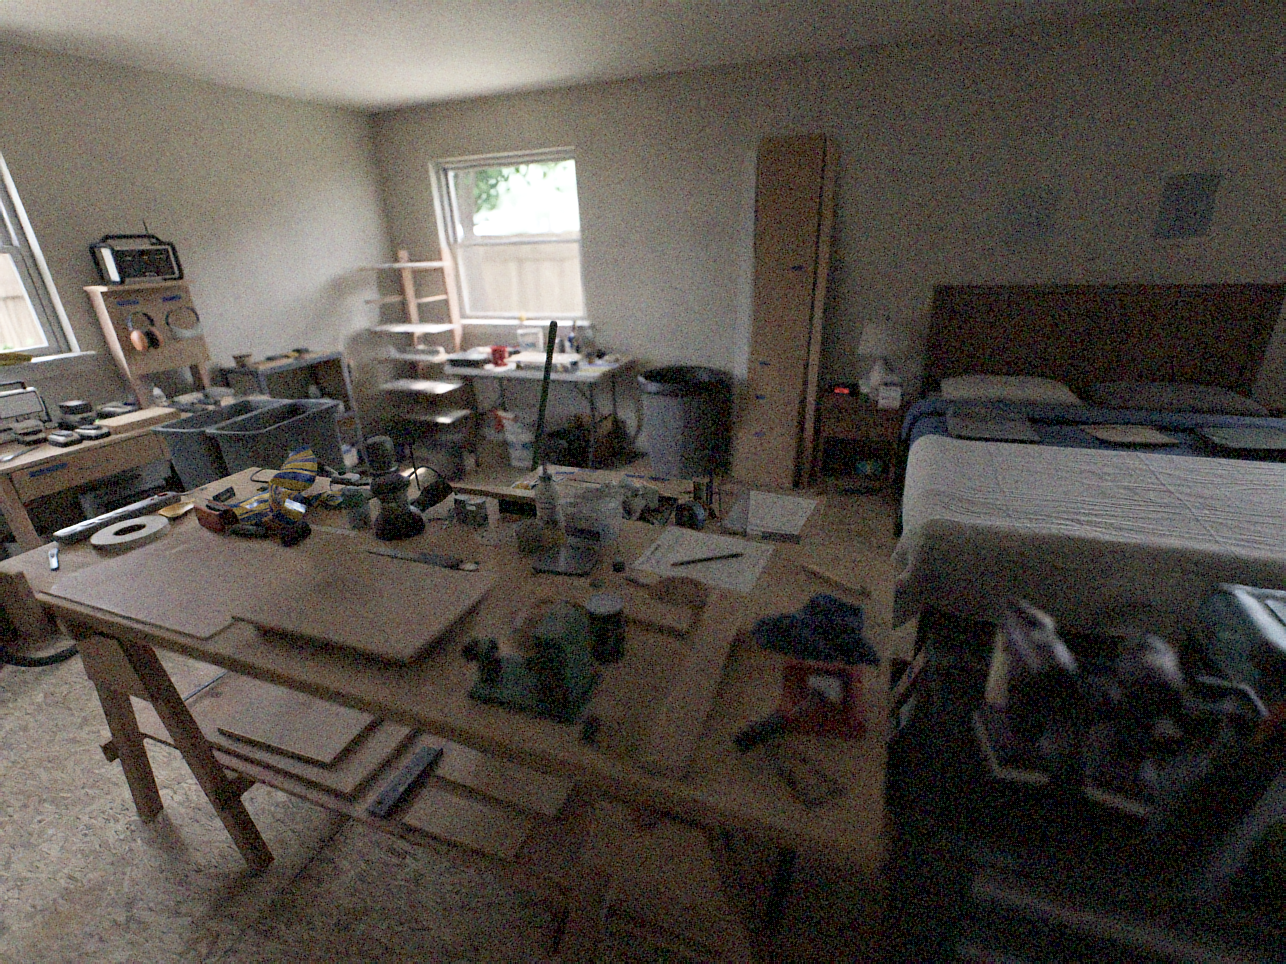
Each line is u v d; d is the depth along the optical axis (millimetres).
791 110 3445
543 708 963
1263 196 2873
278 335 3958
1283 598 1468
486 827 1377
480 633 1178
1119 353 3265
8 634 1362
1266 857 733
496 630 1185
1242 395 3119
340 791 1479
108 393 3131
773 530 1659
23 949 1486
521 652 1120
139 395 3157
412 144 4384
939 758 914
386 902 1558
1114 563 1751
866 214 3500
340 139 4225
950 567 1915
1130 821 807
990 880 784
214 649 1163
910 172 3348
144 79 3128
